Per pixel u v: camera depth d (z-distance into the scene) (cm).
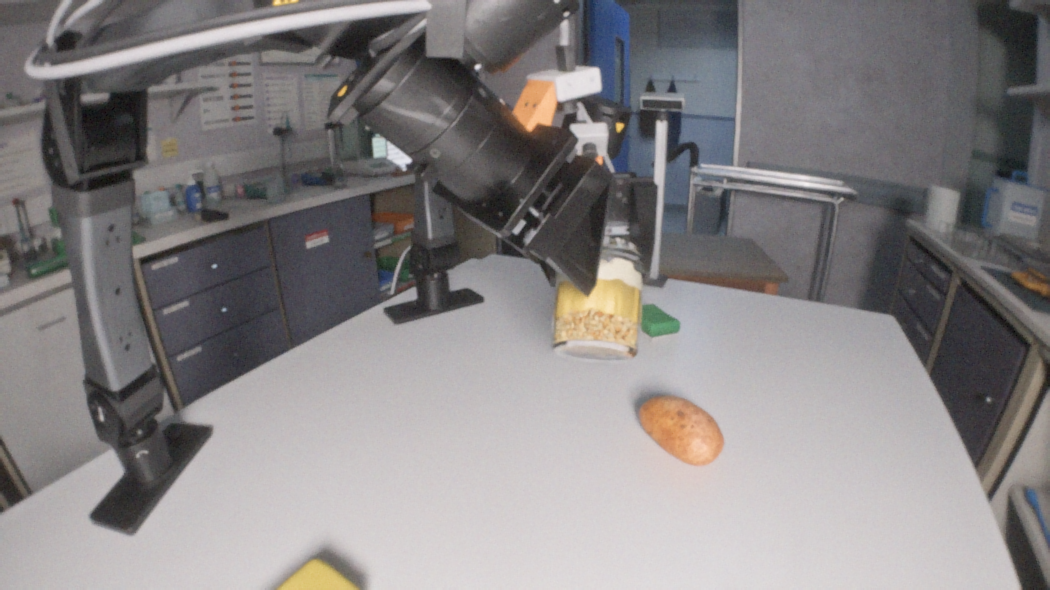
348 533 38.8
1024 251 81.3
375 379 65.1
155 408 40.1
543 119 28.4
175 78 139.5
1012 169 163.7
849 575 30.6
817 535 35.6
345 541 37.9
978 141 171.0
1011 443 53.8
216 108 170.3
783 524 37.7
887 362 63.9
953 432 45.2
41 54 15.7
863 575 30.2
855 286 234.3
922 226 118.7
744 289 118.7
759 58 220.3
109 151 27.5
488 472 47.5
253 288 146.3
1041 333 48.0
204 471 44.6
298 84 207.0
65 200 26.4
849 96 203.0
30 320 80.1
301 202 157.9
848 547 33.5
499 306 90.0
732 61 482.2
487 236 291.5
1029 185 89.4
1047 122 88.6
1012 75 147.1
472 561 36.6
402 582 34.1
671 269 119.3
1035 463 49.8
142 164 31.5
